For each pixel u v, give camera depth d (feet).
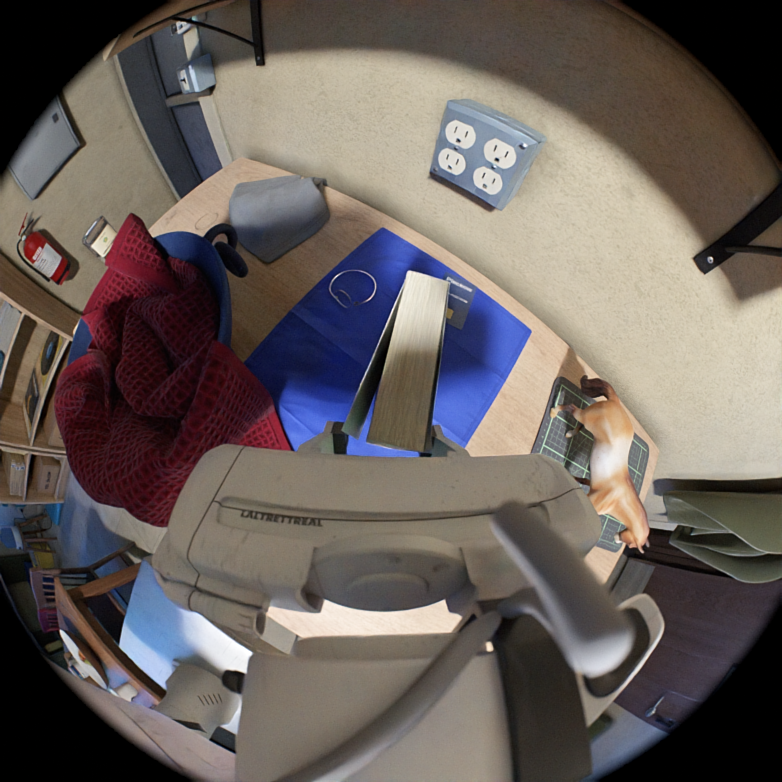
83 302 2.623
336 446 0.546
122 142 1.321
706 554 0.742
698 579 1.478
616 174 0.477
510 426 1.101
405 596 0.264
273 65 0.585
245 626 0.179
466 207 1.050
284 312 1.115
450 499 0.349
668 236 0.485
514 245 1.065
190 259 0.684
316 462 0.401
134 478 0.396
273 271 1.160
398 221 1.401
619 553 0.992
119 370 0.516
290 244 1.196
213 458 0.370
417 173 1.025
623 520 0.627
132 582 2.447
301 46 0.457
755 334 0.309
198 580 0.211
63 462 2.418
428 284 0.539
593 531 0.247
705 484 0.961
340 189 1.402
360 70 0.577
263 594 0.224
